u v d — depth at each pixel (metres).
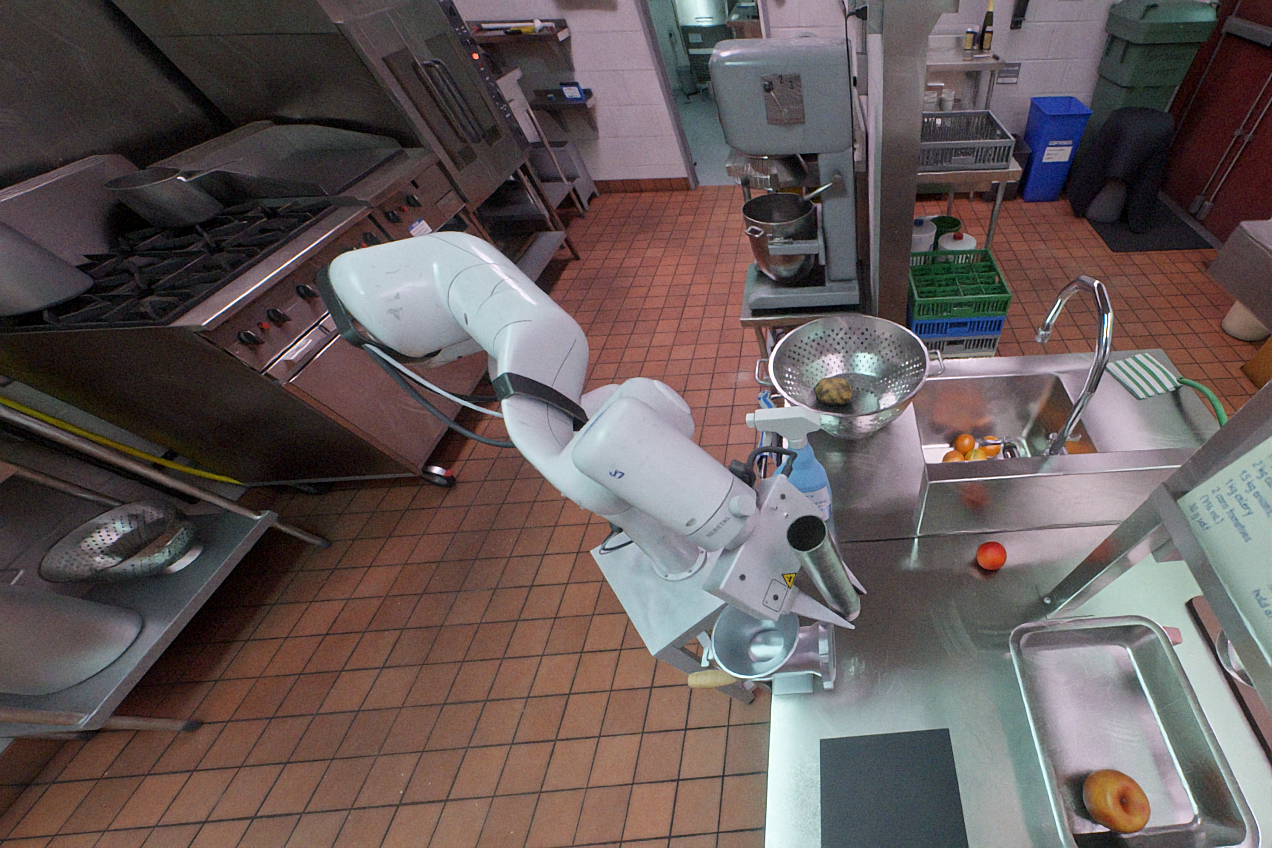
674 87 5.932
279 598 1.702
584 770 1.364
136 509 1.488
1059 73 3.492
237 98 1.825
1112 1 3.176
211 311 1.258
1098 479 0.677
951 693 0.640
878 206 1.612
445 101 2.097
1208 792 0.542
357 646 1.592
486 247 0.386
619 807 1.309
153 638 1.358
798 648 0.522
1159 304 2.858
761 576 0.380
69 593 1.444
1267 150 2.930
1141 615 0.639
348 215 1.625
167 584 1.463
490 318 0.354
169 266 1.371
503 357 0.351
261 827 1.285
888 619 0.705
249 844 1.263
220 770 1.369
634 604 0.873
